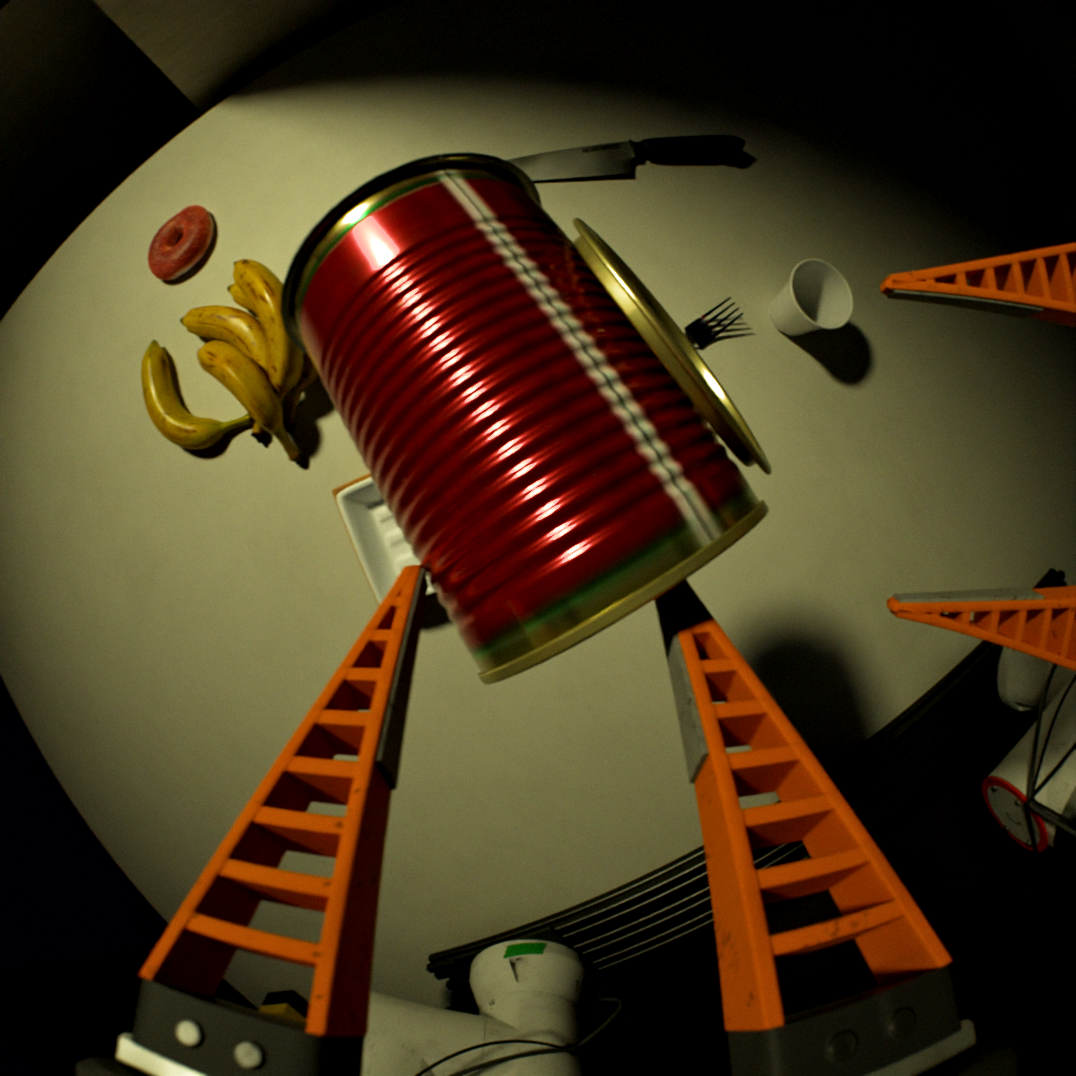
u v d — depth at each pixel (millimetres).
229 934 53
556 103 445
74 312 471
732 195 455
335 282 112
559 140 451
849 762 507
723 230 460
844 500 488
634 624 503
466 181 111
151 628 511
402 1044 332
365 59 437
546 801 525
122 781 537
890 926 53
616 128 448
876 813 496
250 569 502
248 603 506
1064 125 357
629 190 457
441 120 449
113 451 490
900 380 473
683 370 106
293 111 445
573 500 97
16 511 499
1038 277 87
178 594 506
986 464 480
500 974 466
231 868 62
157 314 473
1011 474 480
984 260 93
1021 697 433
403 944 554
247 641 510
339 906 60
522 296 104
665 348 105
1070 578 493
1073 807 249
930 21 438
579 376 101
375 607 504
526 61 438
